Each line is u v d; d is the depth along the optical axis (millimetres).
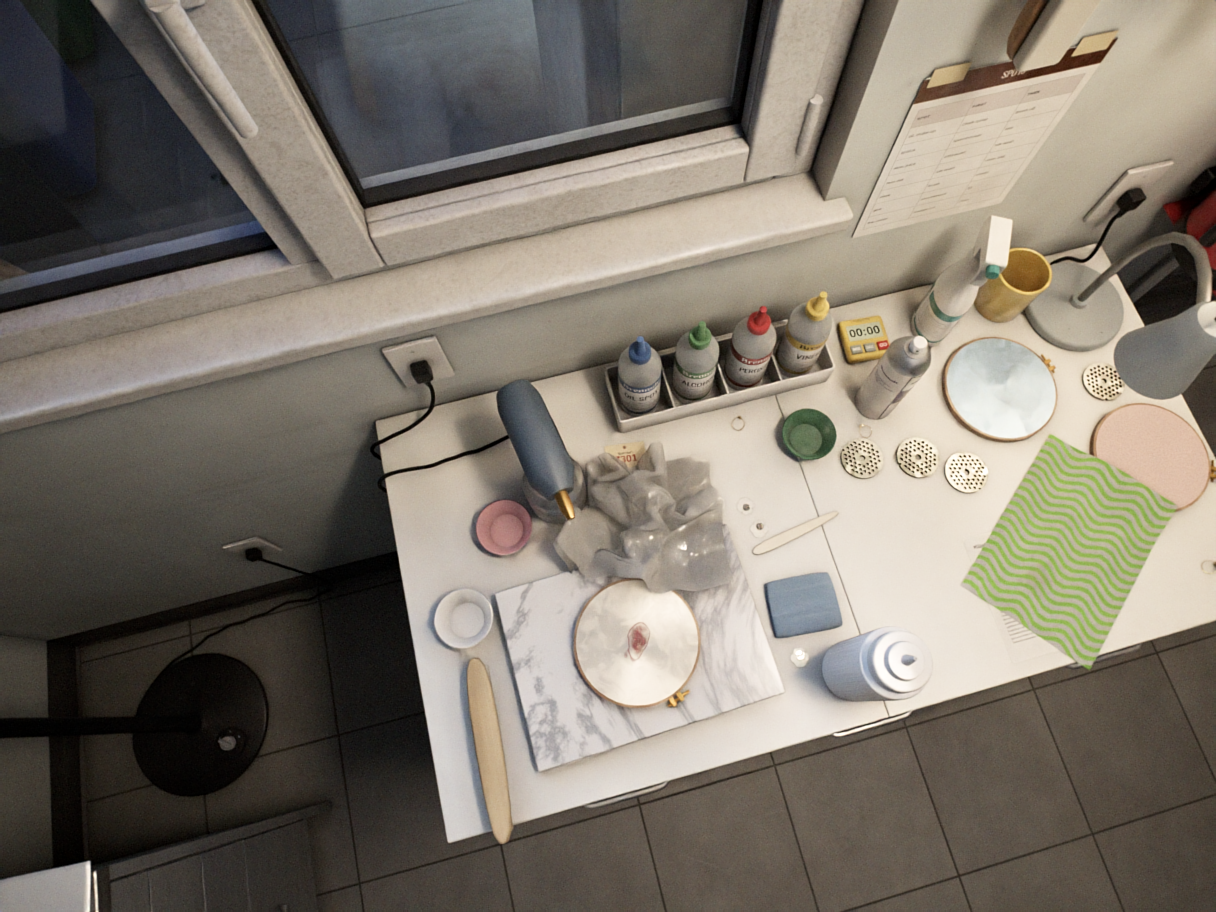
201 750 1827
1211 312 768
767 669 1037
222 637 1944
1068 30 667
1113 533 1109
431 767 1839
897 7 682
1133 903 1722
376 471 1386
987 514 1122
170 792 1814
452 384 1144
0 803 1593
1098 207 1137
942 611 1078
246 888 1363
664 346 1213
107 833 1800
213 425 1069
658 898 1742
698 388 1118
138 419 1001
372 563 1944
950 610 1078
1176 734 1836
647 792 1093
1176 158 1073
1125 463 1131
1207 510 1118
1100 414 1169
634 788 1011
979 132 889
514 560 1110
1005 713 1858
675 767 1018
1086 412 1170
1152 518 1107
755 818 1792
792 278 1112
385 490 1194
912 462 1147
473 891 1752
